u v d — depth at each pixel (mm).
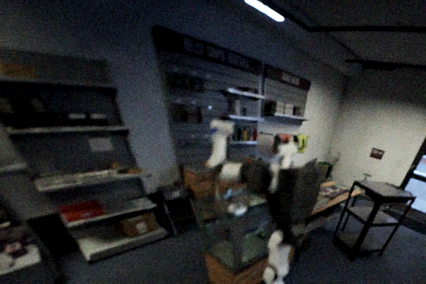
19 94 1369
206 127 2669
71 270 2048
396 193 2384
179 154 2603
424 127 3942
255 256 1848
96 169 1975
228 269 1772
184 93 2245
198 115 2409
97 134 1878
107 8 1457
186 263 2395
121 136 2036
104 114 1734
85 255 2147
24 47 1274
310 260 2816
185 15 1848
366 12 2100
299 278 2486
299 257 2832
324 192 2695
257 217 1555
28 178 1685
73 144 1783
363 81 4188
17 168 1521
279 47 2790
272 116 3394
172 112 2267
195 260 2461
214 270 2003
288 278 2456
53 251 2130
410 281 2795
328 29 2094
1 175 1543
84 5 1361
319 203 2221
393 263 3095
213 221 3267
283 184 1016
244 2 1901
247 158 3205
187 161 2737
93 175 1871
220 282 2054
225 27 2163
